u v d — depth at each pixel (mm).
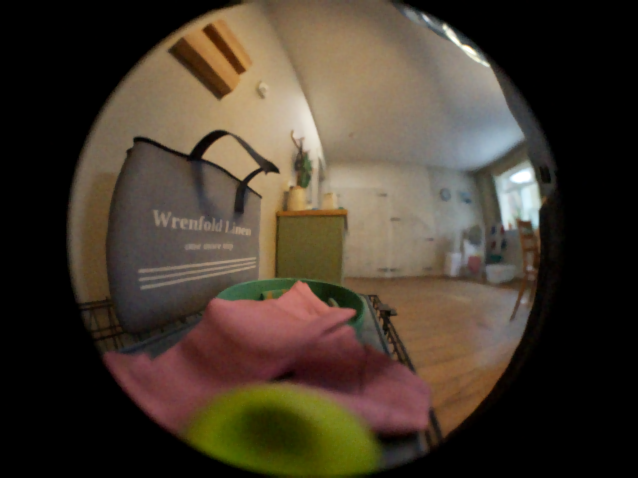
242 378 54
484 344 323
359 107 1336
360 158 2597
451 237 2120
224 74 215
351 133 1884
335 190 2761
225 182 229
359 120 1576
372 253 2527
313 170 1593
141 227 87
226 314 102
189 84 163
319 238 752
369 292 1714
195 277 166
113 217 54
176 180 128
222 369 59
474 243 1850
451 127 1162
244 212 289
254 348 72
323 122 1683
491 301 711
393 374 76
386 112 1330
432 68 488
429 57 384
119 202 58
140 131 108
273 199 782
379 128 1671
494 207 1532
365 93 1096
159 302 100
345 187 2716
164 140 179
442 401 165
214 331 82
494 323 425
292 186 910
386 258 2460
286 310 154
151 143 78
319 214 754
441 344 517
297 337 84
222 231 228
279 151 803
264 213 698
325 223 751
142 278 83
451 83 537
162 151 97
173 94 138
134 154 63
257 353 69
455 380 230
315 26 341
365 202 2615
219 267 216
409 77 716
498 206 1398
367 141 2033
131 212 73
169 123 172
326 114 1520
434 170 2292
